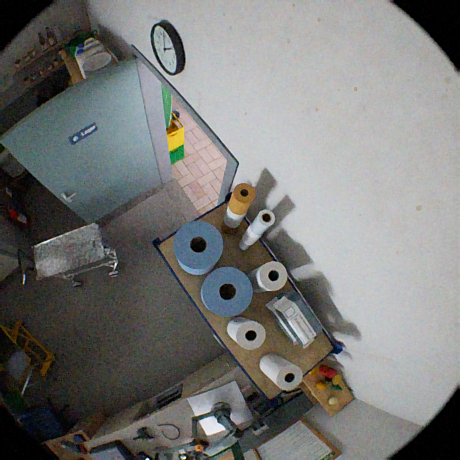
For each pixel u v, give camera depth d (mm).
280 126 670
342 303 899
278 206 956
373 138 425
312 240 870
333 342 1177
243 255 1202
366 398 1126
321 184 664
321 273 935
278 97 599
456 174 284
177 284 2908
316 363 1085
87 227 2071
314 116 536
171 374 2595
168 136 2700
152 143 2301
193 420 1572
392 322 649
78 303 2690
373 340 803
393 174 427
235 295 936
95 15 1506
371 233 580
